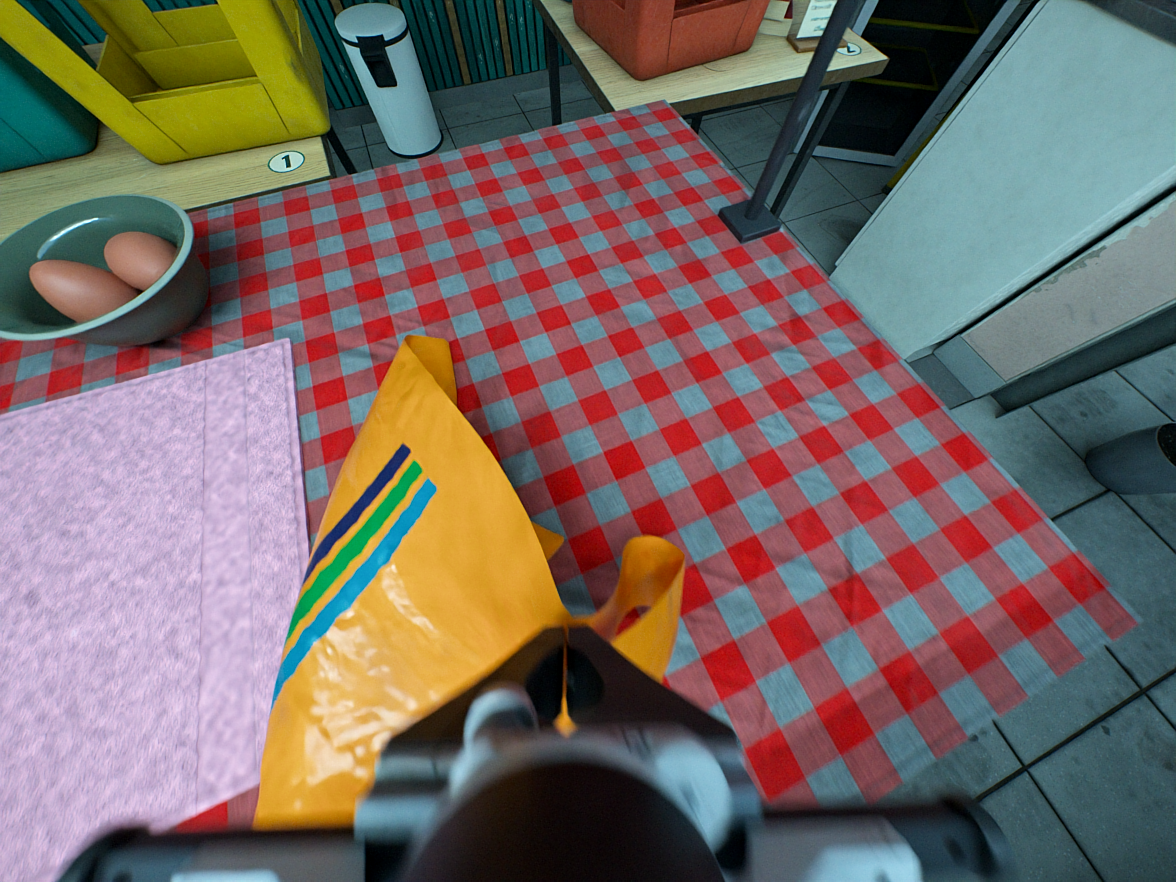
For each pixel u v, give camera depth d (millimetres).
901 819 77
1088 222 820
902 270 1201
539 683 127
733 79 715
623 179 533
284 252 469
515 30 1765
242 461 353
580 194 519
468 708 100
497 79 1905
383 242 477
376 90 1517
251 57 521
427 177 530
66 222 382
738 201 516
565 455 363
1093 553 1059
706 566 323
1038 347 1073
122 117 531
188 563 316
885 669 293
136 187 572
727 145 1819
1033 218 895
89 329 325
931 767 864
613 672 121
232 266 458
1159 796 846
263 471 349
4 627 296
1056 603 314
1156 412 1244
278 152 611
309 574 271
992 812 832
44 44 455
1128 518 1101
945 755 873
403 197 513
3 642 292
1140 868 798
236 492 341
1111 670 946
